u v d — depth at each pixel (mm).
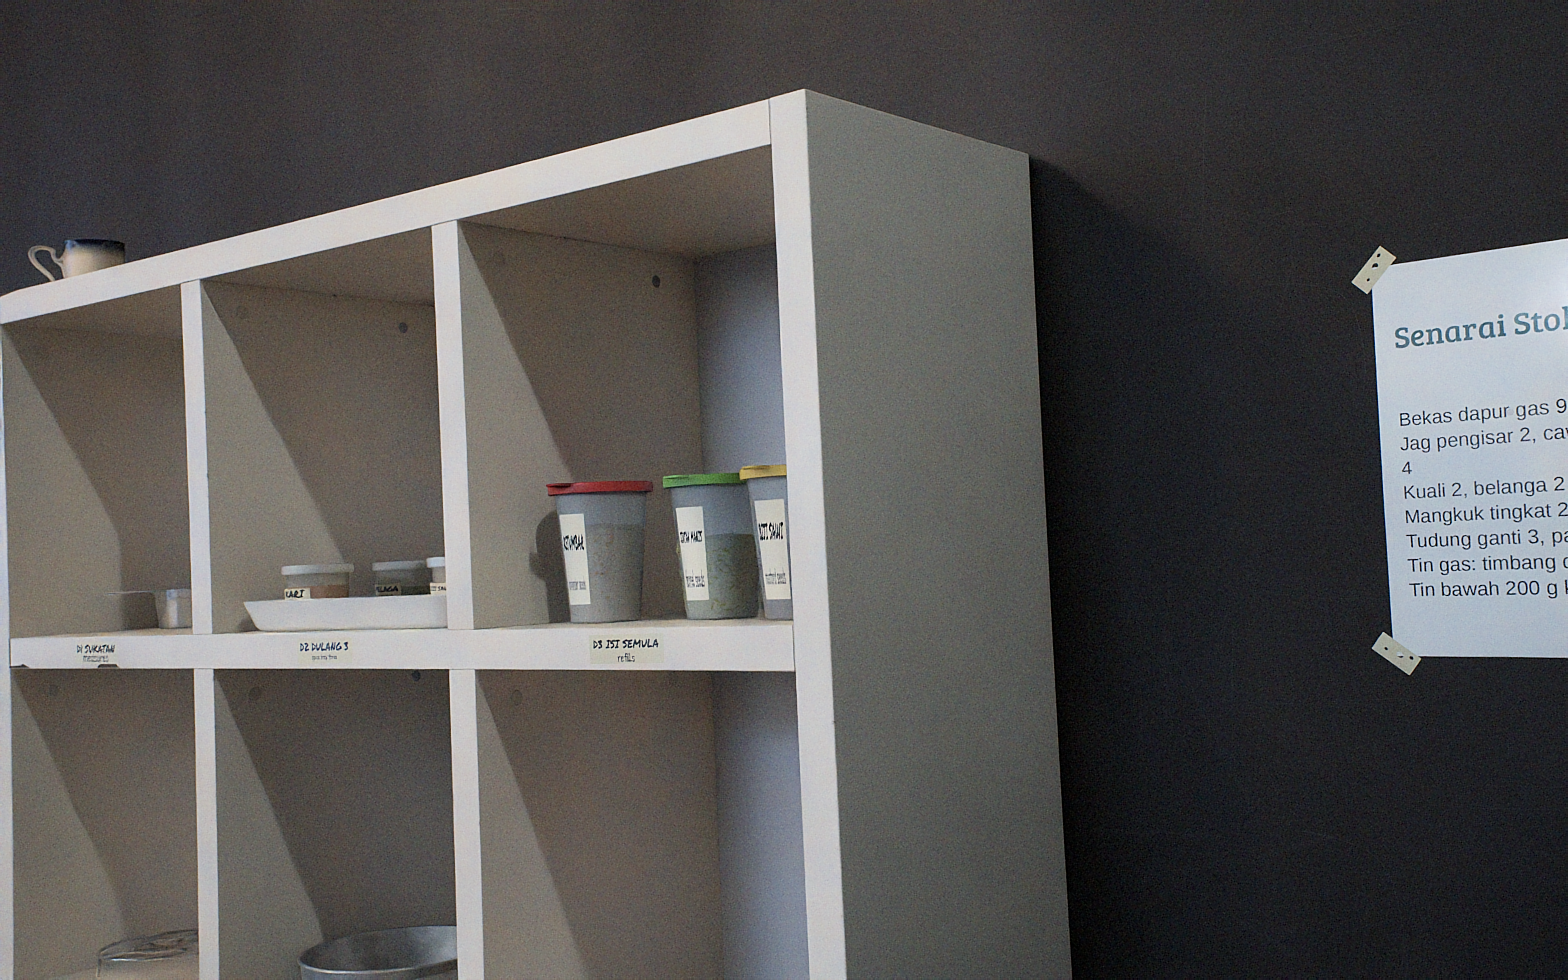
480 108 2019
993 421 1473
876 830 1308
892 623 1340
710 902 1754
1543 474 1277
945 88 1607
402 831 1958
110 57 2517
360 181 2161
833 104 1320
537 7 1957
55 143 2614
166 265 1837
